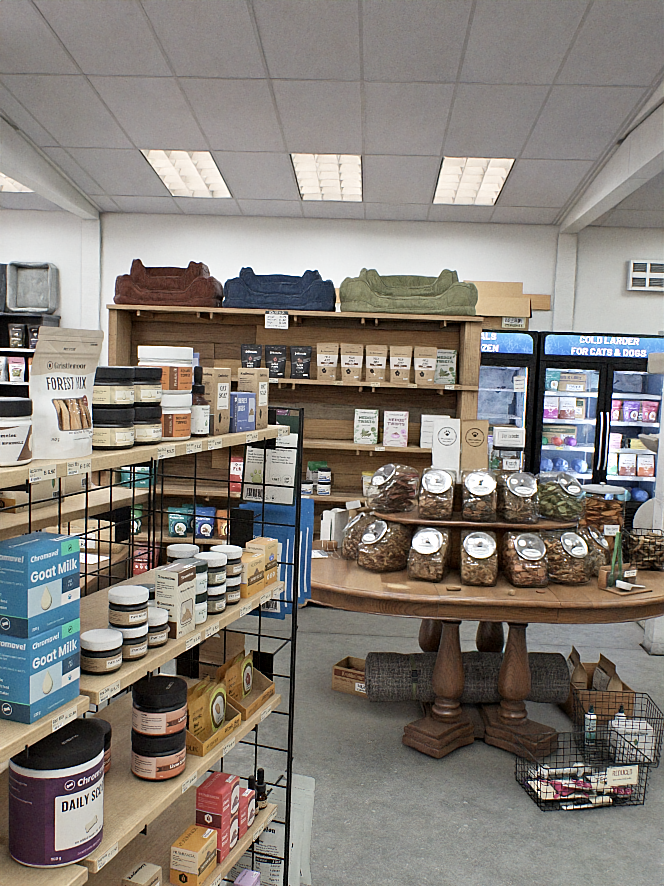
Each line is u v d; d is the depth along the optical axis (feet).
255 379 5.355
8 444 3.287
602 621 12.048
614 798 11.333
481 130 20.818
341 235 28.590
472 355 19.210
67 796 3.838
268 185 25.533
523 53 16.972
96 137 22.326
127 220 28.925
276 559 5.837
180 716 4.702
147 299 19.400
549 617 11.970
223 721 5.397
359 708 14.195
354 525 14.817
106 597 5.330
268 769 6.803
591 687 15.186
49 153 23.658
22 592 3.445
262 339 20.624
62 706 3.684
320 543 14.936
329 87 18.851
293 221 28.632
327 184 25.397
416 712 14.118
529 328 28.545
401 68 17.822
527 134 20.927
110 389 3.939
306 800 6.694
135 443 4.208
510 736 12.697
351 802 11.178
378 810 11.004
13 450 3.303
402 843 10.272
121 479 20.067
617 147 21.434
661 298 28.224
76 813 3.870
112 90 19.487
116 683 3.992
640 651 17.586
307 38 16.758
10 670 3.499
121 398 3.972
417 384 19.232
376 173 24.095
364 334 20.482
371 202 26.656
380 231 28.509
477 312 26.321
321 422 20.734
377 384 19.278
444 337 20.387
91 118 21.108
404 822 10.740
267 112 20.312
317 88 18.926
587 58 17.065
